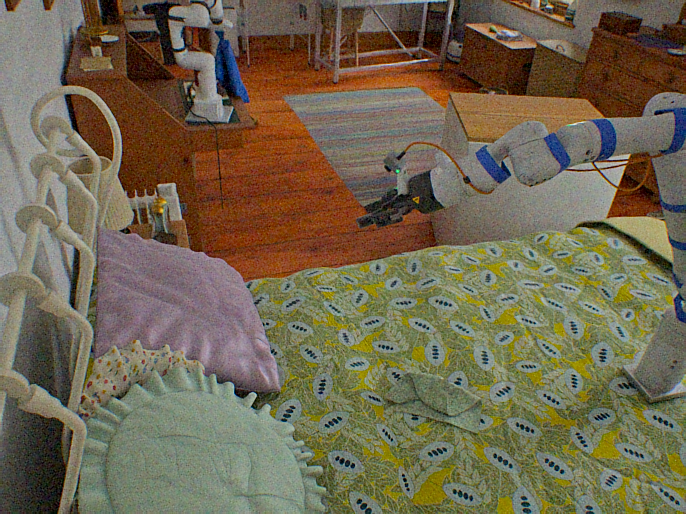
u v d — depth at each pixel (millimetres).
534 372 1410
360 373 1377
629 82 3820
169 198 2324
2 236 1196
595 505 1124
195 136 2568
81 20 3352
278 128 4538
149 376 1113
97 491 876
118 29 2853
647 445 1260
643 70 3697
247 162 4008
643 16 4222
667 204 1100
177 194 2441
